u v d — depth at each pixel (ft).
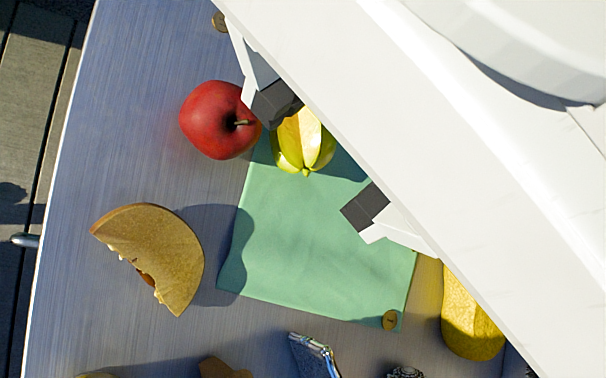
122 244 1.149
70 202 1.191
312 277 1.529
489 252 0.285
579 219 0.224
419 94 0.247
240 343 1.419
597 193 0.205
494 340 1.768
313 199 1.570
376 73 0.262
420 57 0.236
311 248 1.546
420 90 0.245
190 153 1.367
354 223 0.483
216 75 1.417
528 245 0.254
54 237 1.166
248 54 0.419
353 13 0.245
